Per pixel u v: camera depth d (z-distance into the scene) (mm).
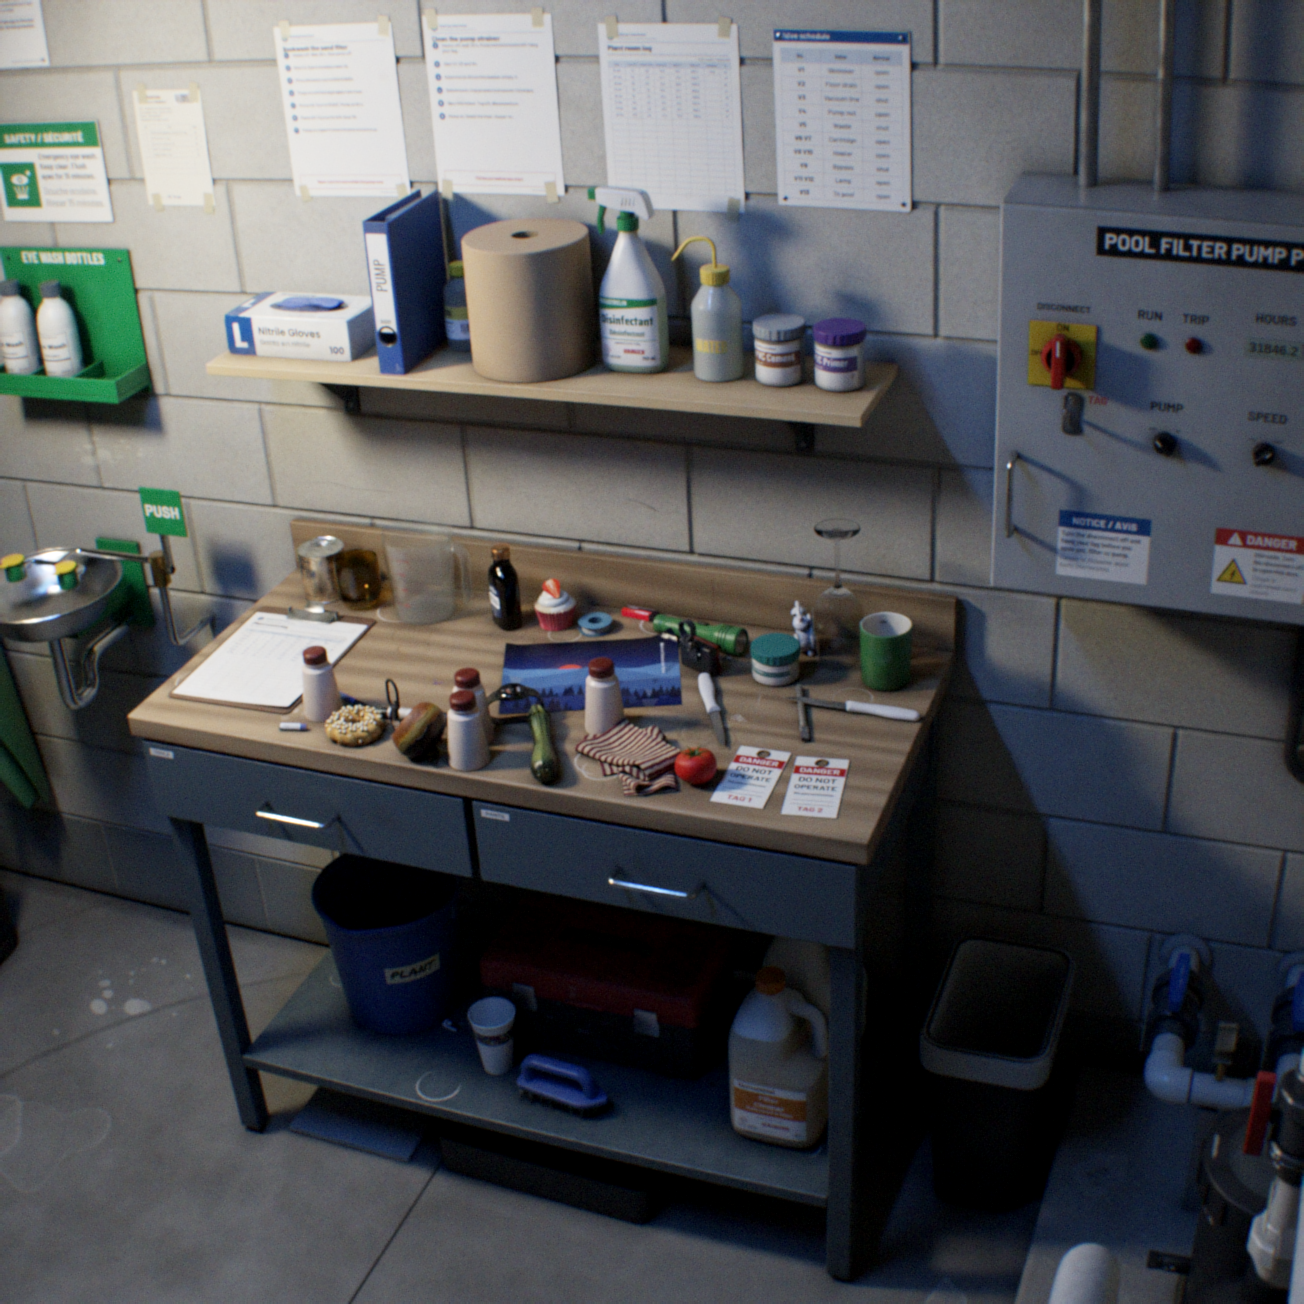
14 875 3973
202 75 2827
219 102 2840
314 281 2935
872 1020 3091
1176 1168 2810
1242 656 2629
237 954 3680
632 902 2560
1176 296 2235
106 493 3333
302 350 2799
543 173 2689
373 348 2827
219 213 2941
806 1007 2758
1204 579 2402
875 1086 3218
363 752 2635
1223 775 2733
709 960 2988
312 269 2926
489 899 3446
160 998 3562
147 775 3653
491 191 2735
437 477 3028
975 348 2566
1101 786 2826
